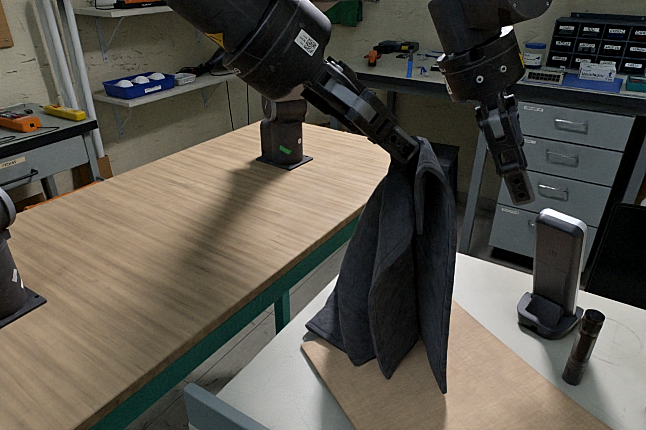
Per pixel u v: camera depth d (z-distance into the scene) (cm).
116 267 63.4
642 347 54.7
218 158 98.0
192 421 44.8
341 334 54.7
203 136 246.8
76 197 81.9
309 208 78.5
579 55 221.5
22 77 164.4
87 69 183.7
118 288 59.3
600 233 248.9
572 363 48.8
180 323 53.7
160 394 50.4
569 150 188.6
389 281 45.7
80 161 151.1
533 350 54.3
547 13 222.1
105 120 196.1
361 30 276.4
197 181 87.9
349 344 51.1
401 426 44.7
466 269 68.4
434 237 43.4
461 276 66.9
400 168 41.3
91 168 157.0
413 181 43.2
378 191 45.0
